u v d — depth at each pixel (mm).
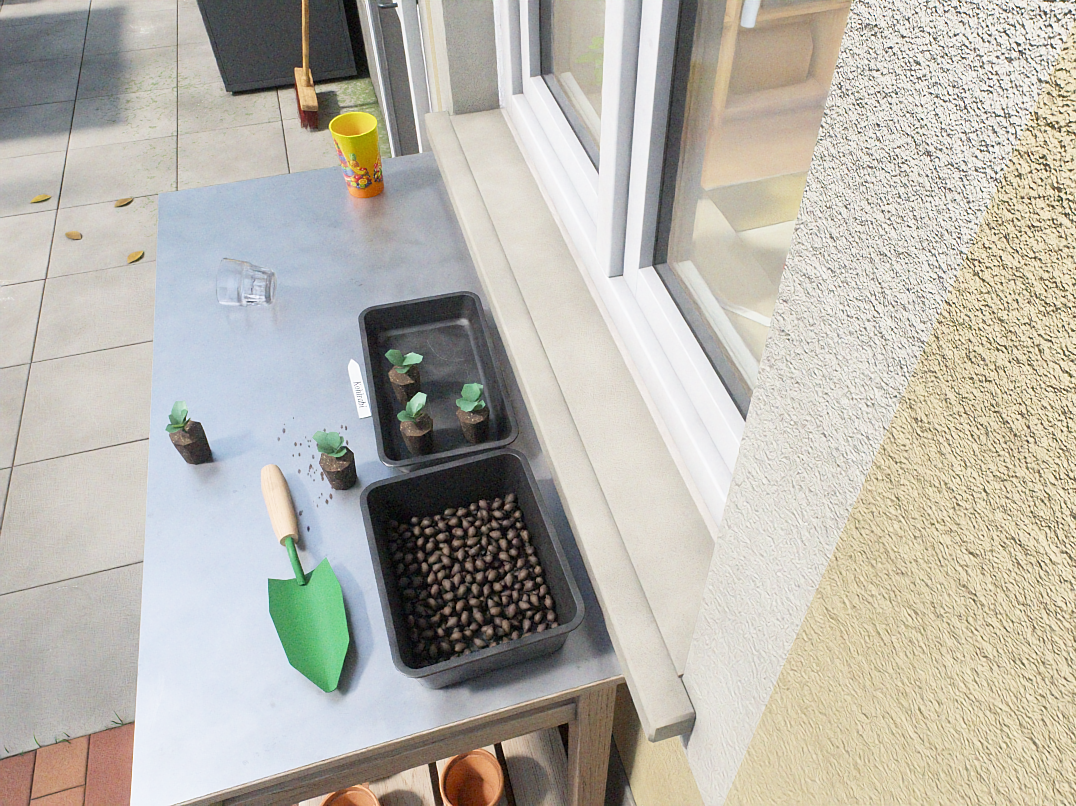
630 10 869
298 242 1424
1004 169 281
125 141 3289
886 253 352
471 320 1268
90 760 1705
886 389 373
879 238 354
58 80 3618
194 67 3691
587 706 958
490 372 1174
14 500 2140
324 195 1517
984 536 331
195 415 1163
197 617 957
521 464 998
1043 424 288
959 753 381
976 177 294
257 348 1252
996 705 348
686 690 805
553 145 1333
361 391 1186
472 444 1115
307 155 3209
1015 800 350
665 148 932
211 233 1444
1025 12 261
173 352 1248
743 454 545
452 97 1495
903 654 408
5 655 1860
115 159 3202
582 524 931
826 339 413
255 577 990
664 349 1021
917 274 335
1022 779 343
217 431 1143
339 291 1337
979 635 348
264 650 928
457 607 932
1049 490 292
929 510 362
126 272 2747
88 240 2866
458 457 1075
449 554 982
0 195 3048
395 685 898
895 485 382
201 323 1290
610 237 1077
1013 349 294
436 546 1003
